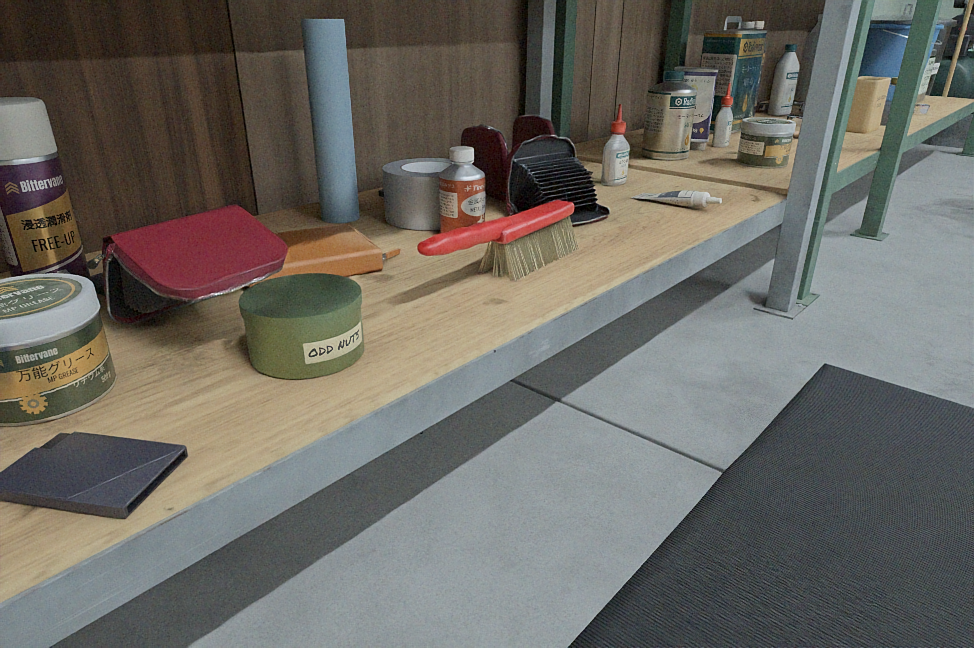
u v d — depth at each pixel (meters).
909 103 1.460
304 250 0.775
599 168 1.333
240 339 0.628
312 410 0.517
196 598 0.603
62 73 0.793
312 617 0.585
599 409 0.896
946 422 0.867
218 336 0.634
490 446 0.818
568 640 0.565
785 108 2.040
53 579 0.361
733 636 0.566
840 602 0.600
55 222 0.625
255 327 0.549
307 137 1.065
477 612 0.591
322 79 0.891
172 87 0.891
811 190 1.089
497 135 1.047
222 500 0.429
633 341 1.082
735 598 0.603
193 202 0.957
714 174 1.290
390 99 1.168
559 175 1.000
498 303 0.710
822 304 1.226
